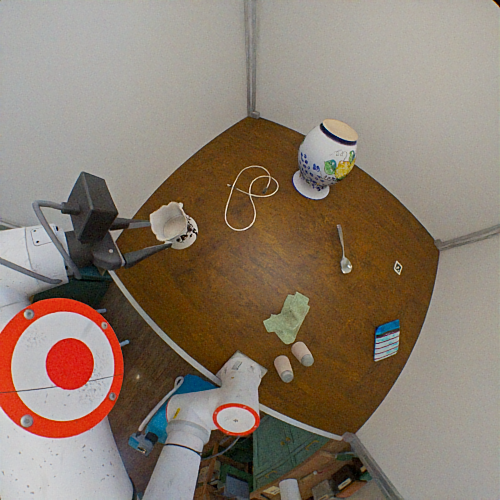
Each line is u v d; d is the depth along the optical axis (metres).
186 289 0.518
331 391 0.405
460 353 0.185
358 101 0.352
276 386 0.427
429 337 0.358
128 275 0.536
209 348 0.469
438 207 0.402
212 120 0.589
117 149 0.346
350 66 0.245
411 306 0.457
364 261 0.517
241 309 0.498
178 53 0.225
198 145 0.650
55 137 0.154
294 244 0.543
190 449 0.148
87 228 0.095
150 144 0.442
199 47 0.242
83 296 1.099
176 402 0.266
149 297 0.514
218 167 0.637
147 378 1.175
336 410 0.378
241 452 0.890
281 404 0.405
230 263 0.535
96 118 0.219
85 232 0.096
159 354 1.248
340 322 0.471
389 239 0.534
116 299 1.387
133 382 1.154
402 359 0.402
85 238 0.100
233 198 0.594
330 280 0.508
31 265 0.060
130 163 0.426
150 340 1.283
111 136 0.297
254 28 0.236
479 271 0.227
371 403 0.366
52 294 0.727
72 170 0.252
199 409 0.245
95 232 0.106
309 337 0.466
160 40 0.155
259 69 0.439
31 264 0.060
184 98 0.393
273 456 0.533
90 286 1.151
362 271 0.509
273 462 0.480
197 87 0.388
